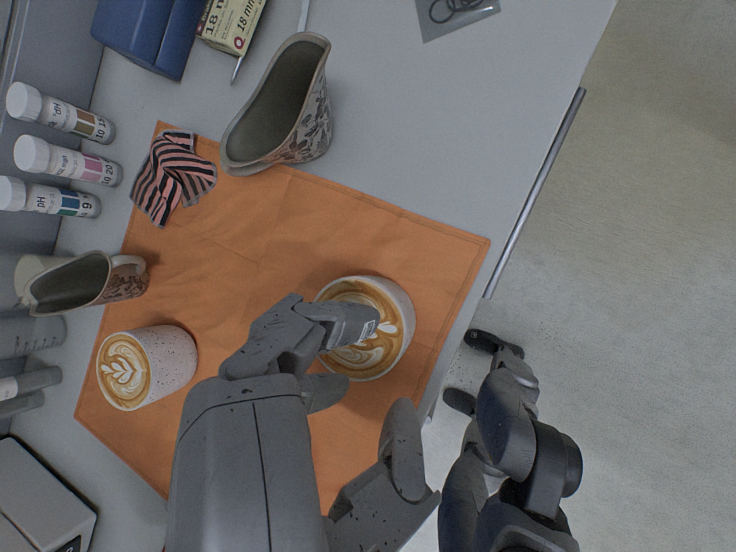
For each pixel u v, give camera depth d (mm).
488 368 1134
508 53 279
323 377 200
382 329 247
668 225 965
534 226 1080
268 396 105
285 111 314
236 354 118
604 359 1022
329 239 335
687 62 945
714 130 928
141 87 418
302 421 105
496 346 1104
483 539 439
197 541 76
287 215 350
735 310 919
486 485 702
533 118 273
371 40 318
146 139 417
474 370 1149
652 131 974
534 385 741
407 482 129
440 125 298
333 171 333
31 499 437
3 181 361
